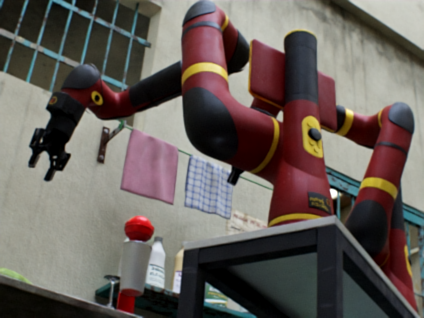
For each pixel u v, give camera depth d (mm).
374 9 4220
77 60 4276
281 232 1210
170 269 2631
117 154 2703
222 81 1556
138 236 1956
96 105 1962
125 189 2461
